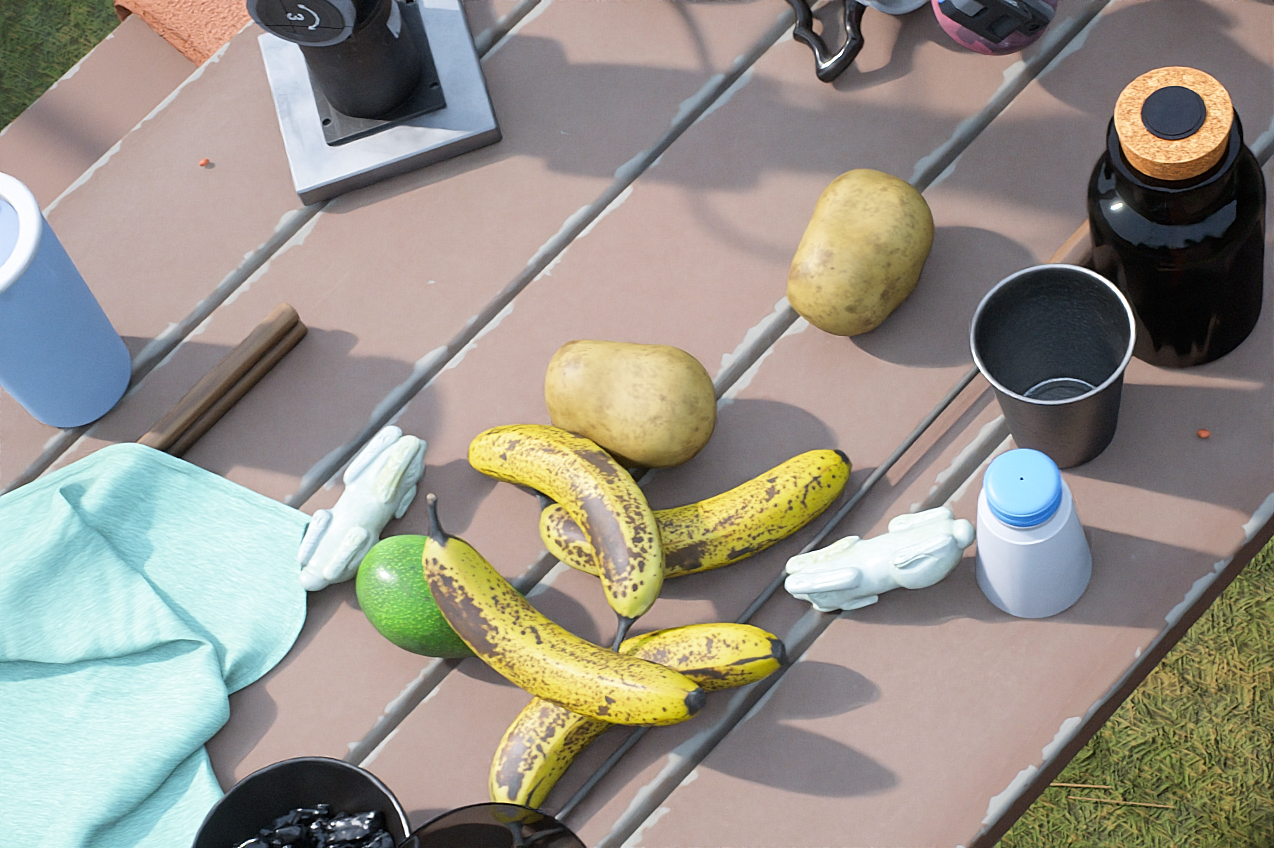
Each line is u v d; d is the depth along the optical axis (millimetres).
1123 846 2070
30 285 1421
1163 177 1295
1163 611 1371
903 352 1474
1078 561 1355
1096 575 1388
